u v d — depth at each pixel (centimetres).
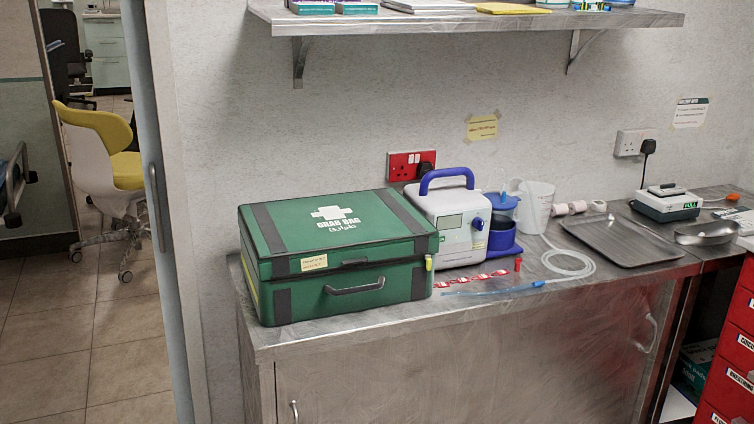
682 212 197.9
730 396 180.9
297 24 123.4
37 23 301.8
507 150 189.6
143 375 255.3
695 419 197.0
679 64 200.9
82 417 232.1
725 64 208.3
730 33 203.5
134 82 146.6
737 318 175.5
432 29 134.3
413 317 143.5
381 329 141.2
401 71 166.2
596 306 174.1
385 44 161.4
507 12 142.1
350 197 161.5
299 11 127.8
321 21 124.9
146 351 269.9
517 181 195.9
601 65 189.6
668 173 219.4
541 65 181.6
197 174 157.1
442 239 157.5
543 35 177.8
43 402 238.9
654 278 169.4
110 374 255.2
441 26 134.8
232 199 163.3
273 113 157.9
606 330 180.0
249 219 147.1
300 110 160.2
